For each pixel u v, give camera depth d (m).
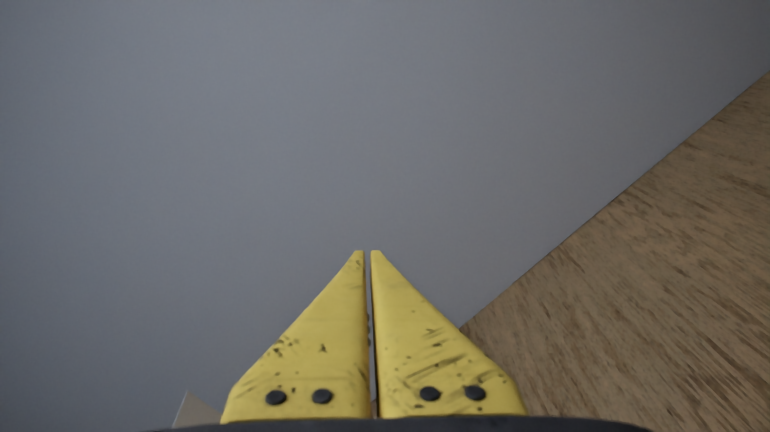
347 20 0.749
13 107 0.772
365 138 0.808
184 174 0.816
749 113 0.765
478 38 0.765
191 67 0.762
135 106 0.778
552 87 0.793
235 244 0.859
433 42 0.764
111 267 0.864
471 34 0.762
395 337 0.135
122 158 0.804
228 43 0.753
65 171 0.807
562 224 0.871
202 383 0.949
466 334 0.903
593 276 0.767
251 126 0.795
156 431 0.095
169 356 0.927
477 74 0.782
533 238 0.877
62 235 0.842
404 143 0.813
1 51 0.745
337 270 0.883
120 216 0.835
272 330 0.917
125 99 0.774
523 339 0.785
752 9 0.767
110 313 0.893
